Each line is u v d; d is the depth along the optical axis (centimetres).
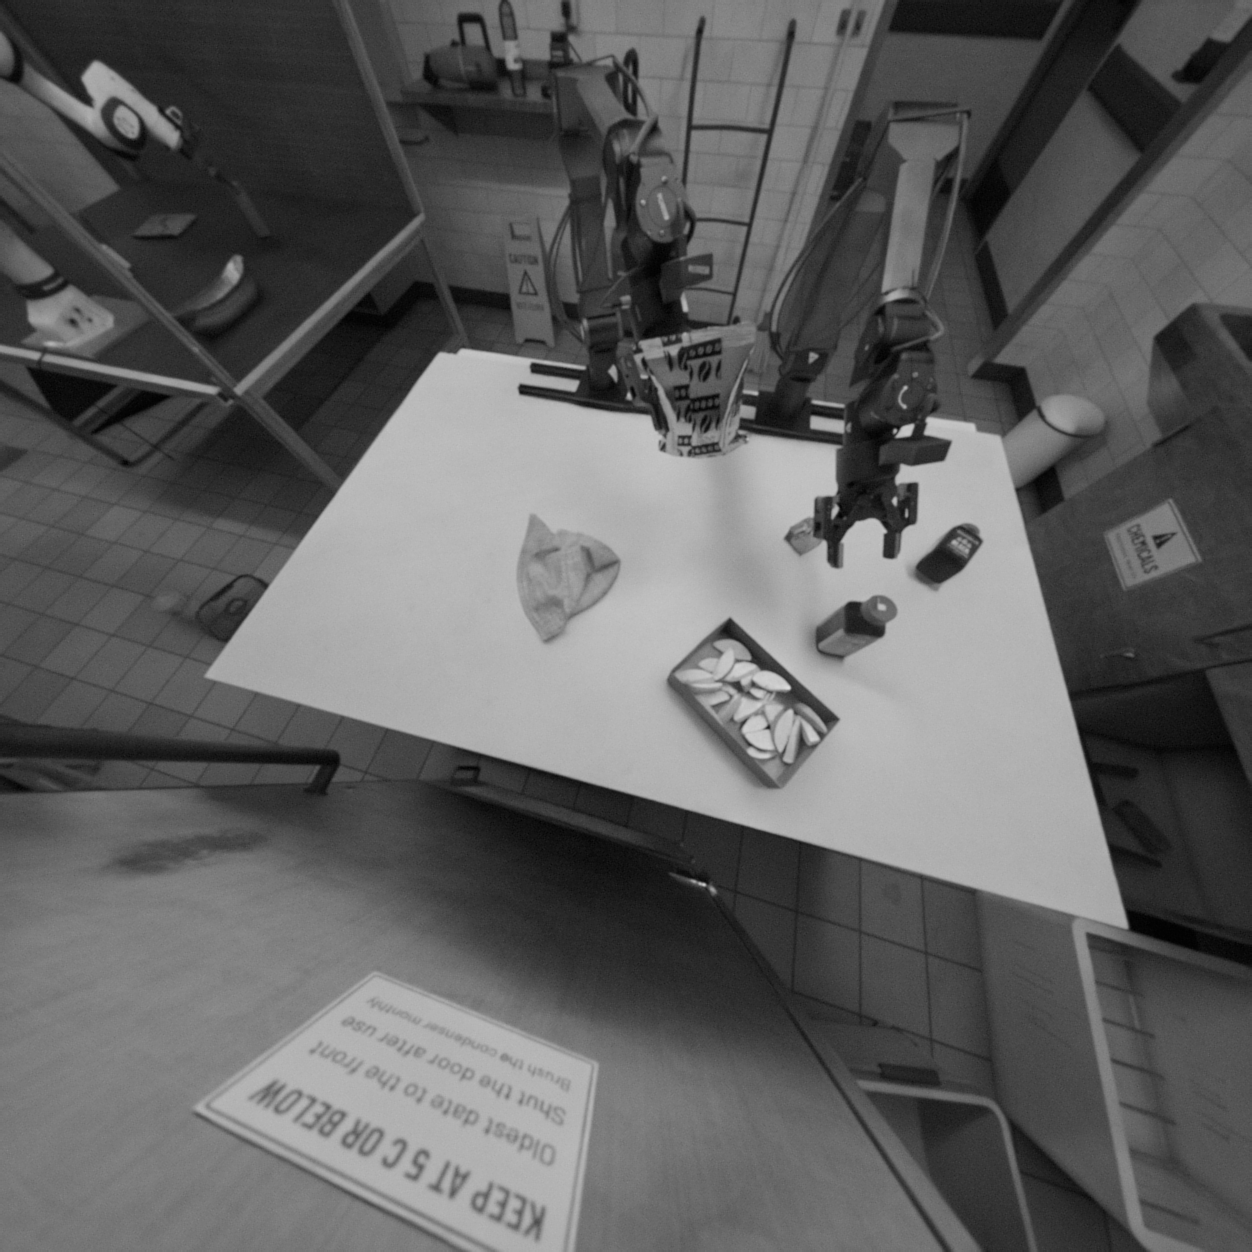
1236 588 80.2
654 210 37.6
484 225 222.6
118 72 154.8
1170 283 151.8
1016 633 64.3
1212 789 109.1
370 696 60.8
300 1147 13.4
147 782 135.8
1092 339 179.0
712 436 49.3
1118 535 104.3
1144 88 180.1
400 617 66.7
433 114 174.5
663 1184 15.8
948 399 218.9
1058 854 50.8
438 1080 17.4
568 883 49.3
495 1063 19.1
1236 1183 84.2
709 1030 27.1
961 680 60.9
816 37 142.2
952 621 65.3
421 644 64.5
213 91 152.3
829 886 120.8
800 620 65.7
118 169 254.1
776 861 123.8
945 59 278.5
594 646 64.0
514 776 135.5
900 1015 107.8
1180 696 92.5
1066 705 59.1
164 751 36.3
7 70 100.6
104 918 21.1
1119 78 195.2
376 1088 16.2
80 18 143.6
